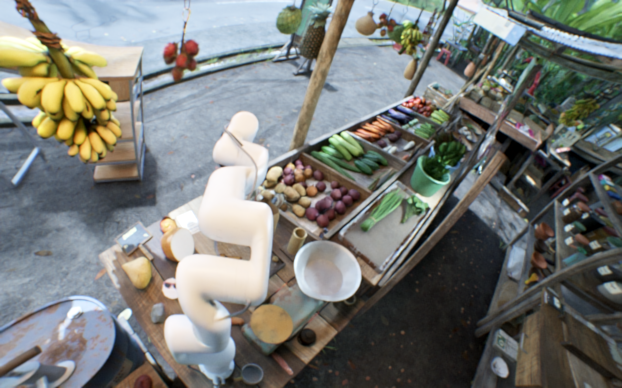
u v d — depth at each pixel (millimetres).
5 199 1745
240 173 645
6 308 1375
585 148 4285
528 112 3932
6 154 1979
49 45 526
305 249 1093
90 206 1909
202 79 3527
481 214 3320
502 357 1782
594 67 7142
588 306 2787
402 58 6656
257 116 3278
